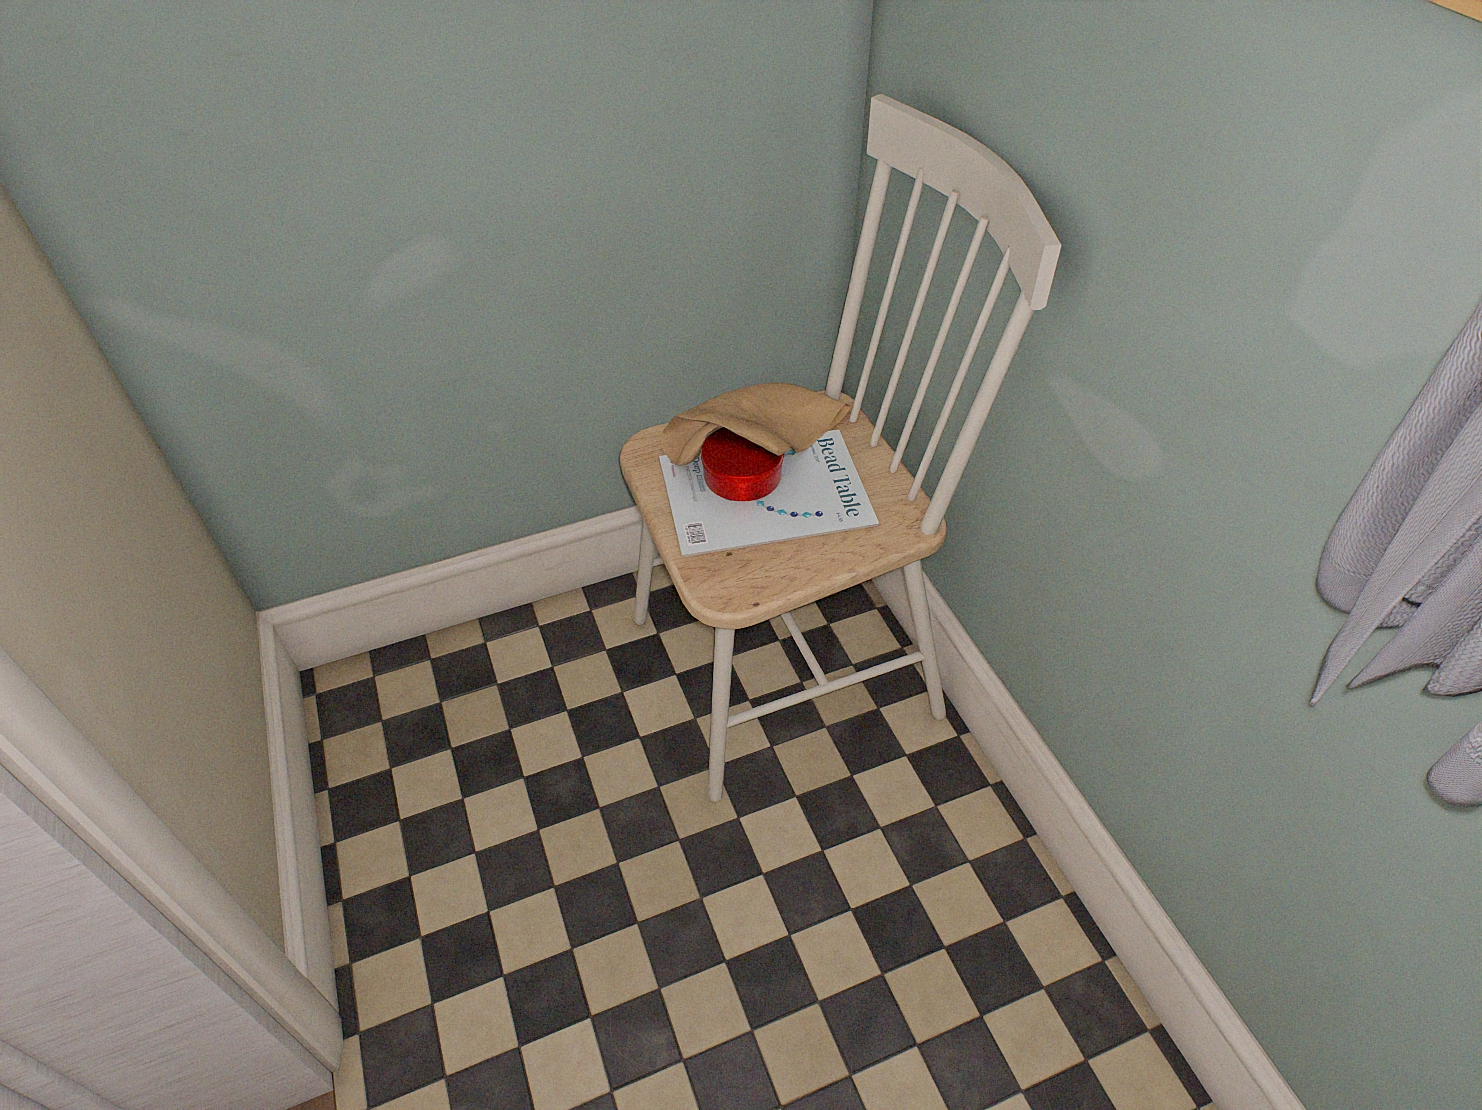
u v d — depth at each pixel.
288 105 1.187
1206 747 1.147
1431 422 0.649
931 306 1.454
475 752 1.690
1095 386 1.149
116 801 0.892
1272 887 1.109
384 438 1.556
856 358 1.755
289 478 1.542
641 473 1.491
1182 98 0.915
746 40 1.339
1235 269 0.912
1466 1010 0.909
